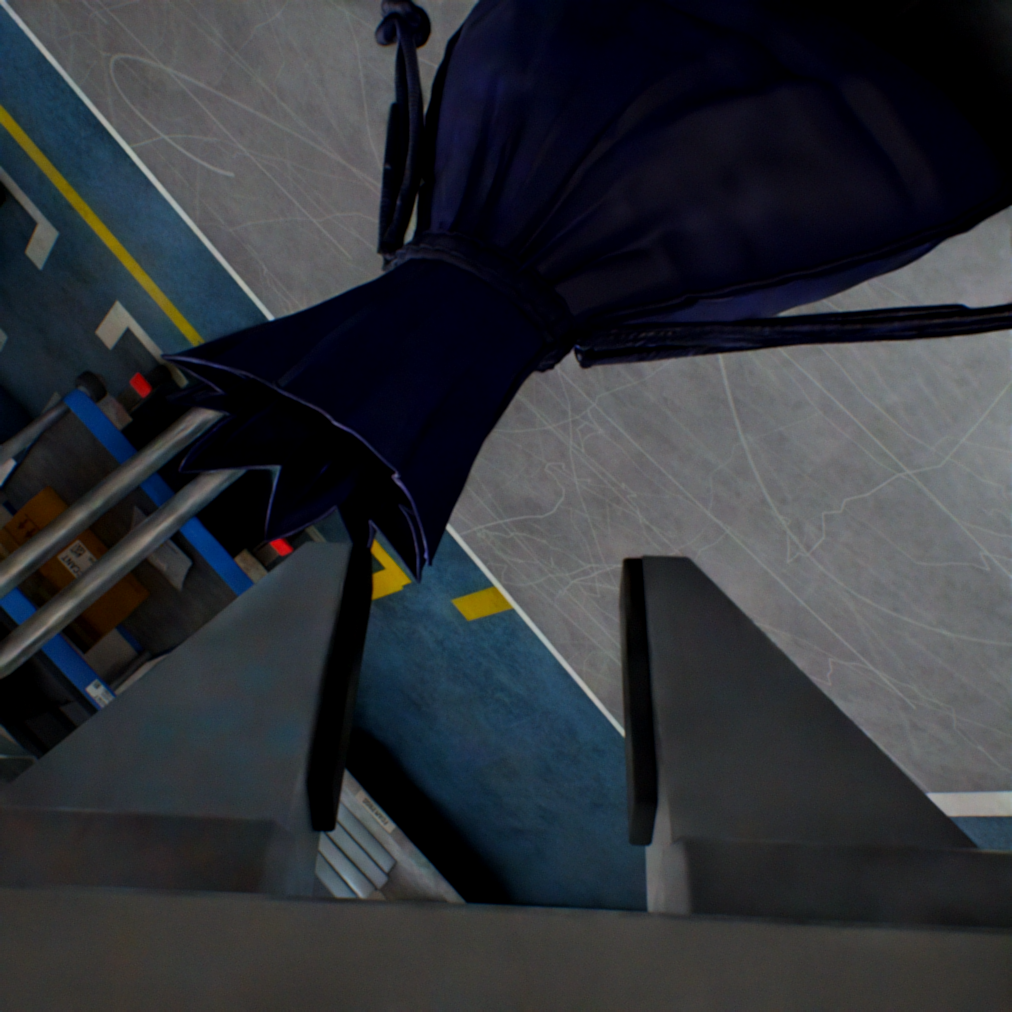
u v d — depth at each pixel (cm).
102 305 267.3
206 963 7.9
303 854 11.8
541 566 36.7
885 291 22.9
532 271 18.2
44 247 267.1
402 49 23.4
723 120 18.2
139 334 264.6
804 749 11.7
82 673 244.8
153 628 319.5
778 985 7.8
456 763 304.7
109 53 34.0
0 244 280.9
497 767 290.2
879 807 11.1
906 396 24.1
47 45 35.8
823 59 18.8
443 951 8.0
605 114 18.6
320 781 11.9
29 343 307.7
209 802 11.0
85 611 295.7
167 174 36.1
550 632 38.9
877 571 27.7
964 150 19.2
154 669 12.4
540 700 254.2
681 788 11.2
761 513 29.0
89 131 224.5
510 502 35.6
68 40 34.9
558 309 18.2
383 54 27.3
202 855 10.2
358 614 13.5
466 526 38.0
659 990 7.8
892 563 27.3
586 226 18.4
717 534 30.5
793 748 11.7
